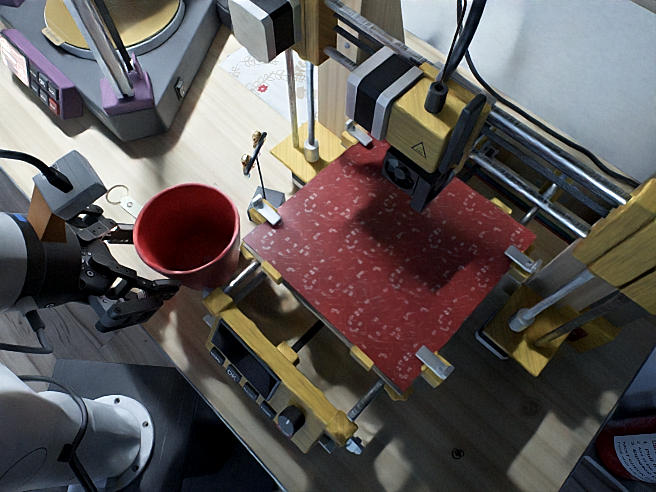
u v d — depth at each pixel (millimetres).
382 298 438
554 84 636
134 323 410
